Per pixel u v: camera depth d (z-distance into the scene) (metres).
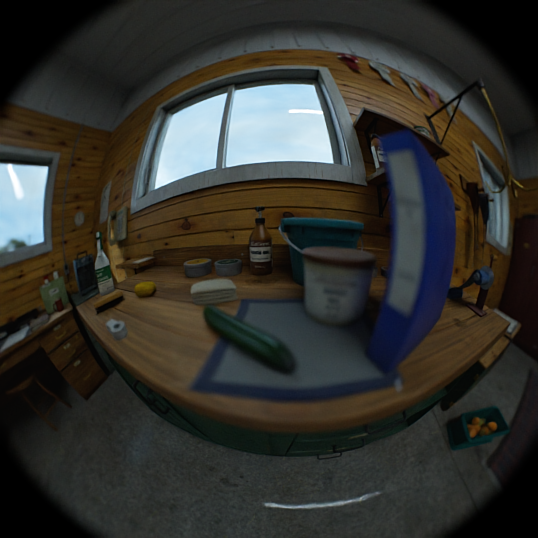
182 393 0.134
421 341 0.170
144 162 0.640
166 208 0.708
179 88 0.369
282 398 0.143
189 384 0.151
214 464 0.311
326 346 0.227
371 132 0.412
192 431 0.386
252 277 0.562
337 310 0.262
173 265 0.766
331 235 0.373
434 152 0.250
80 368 0.313
